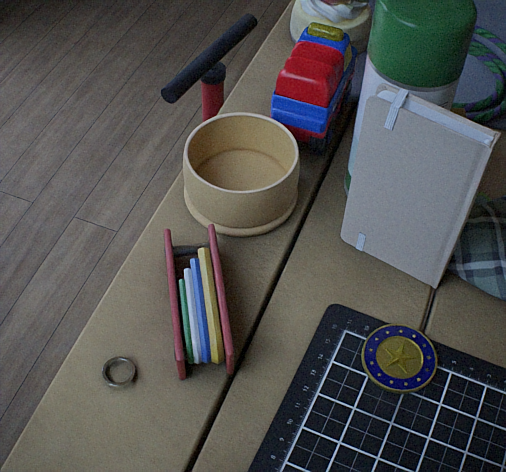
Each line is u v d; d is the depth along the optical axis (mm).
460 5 399
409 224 453
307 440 412
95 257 1549
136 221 1614
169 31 2074
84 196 1659
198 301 443
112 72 1949
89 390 432
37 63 1978
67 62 1979
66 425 416
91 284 1504
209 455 407
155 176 1702
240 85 613
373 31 419
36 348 1404
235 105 597
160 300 474
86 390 432
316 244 506
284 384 437
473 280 478
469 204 409
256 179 529
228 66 1969
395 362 441
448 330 463
